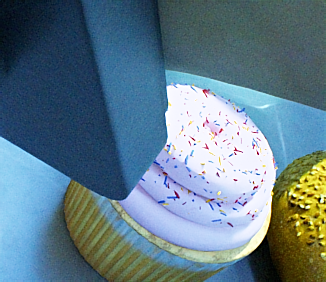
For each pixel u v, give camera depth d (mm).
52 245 263
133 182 57
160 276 252
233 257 247
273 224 290
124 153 53
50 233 265
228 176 230
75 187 262
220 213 234
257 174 235
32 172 277
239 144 239
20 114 58
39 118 56
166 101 58
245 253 250
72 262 262
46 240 263
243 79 52
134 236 241
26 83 52
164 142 59
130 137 52
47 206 271
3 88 55
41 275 255
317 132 353
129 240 244
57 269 258
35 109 55
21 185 272
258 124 340
